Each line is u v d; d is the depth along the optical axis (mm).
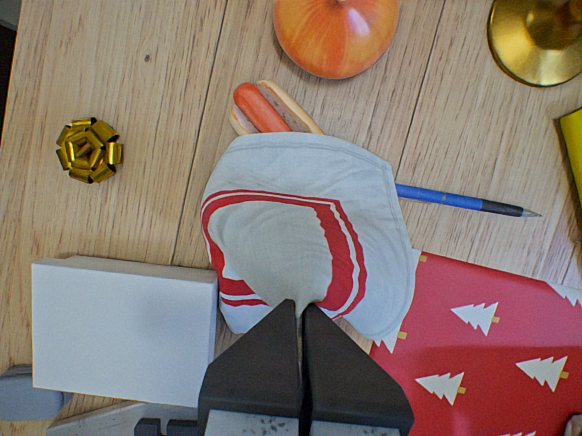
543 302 314
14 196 312
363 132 298
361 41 235
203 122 300
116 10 289
